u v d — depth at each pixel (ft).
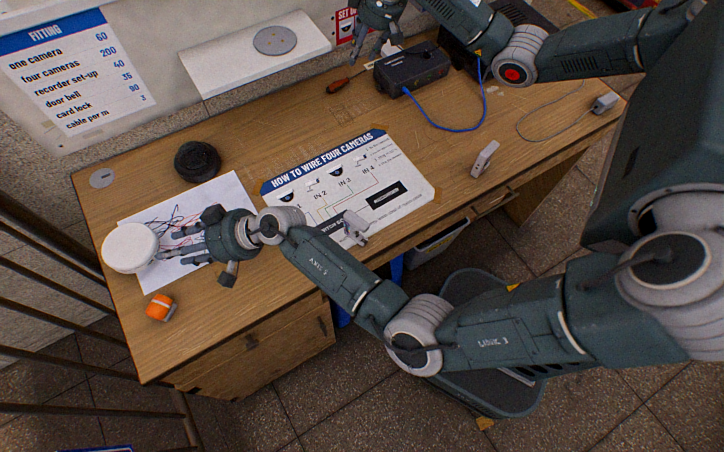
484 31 2.535
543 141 3.516
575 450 4.707
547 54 2.397
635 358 1.253
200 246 2.379
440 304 1.908
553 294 1.382
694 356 1.173
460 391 4.191
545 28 3.882
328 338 4.574
